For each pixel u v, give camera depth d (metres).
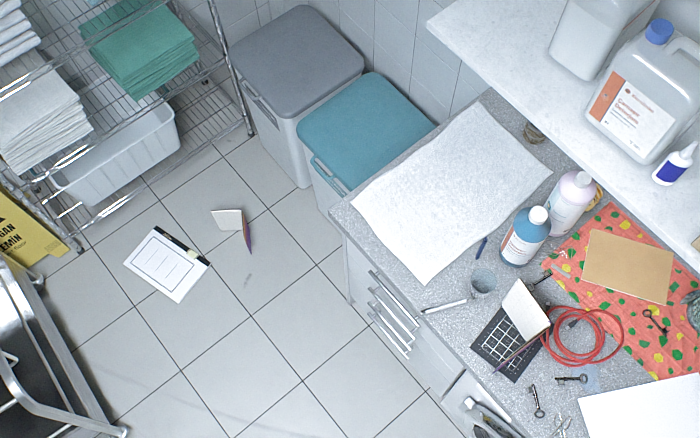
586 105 1.184
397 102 2.118
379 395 2.341
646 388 1.451
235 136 2.785
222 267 2.540
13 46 1.748
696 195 1.110
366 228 1.617
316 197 2.523
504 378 1.467
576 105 1.184
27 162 2.066
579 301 1.540
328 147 2.048
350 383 2.358
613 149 1.147
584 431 1.420
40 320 2.113
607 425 1.418
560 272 1.565
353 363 2.388
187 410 2.317
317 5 2.445
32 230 2.398
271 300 2.487
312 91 2.138
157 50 2.114
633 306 1.536
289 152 2.398
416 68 2.127
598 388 1.457
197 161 2.734
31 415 1.962
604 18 1.074
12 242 2.371
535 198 1.653
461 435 2.285
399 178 1.670
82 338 2.422
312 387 2.352
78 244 2.527
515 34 1.251
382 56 2.272
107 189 2.441
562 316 1.520
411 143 2.054
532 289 1.548
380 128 2.078
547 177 1.676
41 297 2.487
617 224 1.623
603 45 1.104
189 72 2.824
